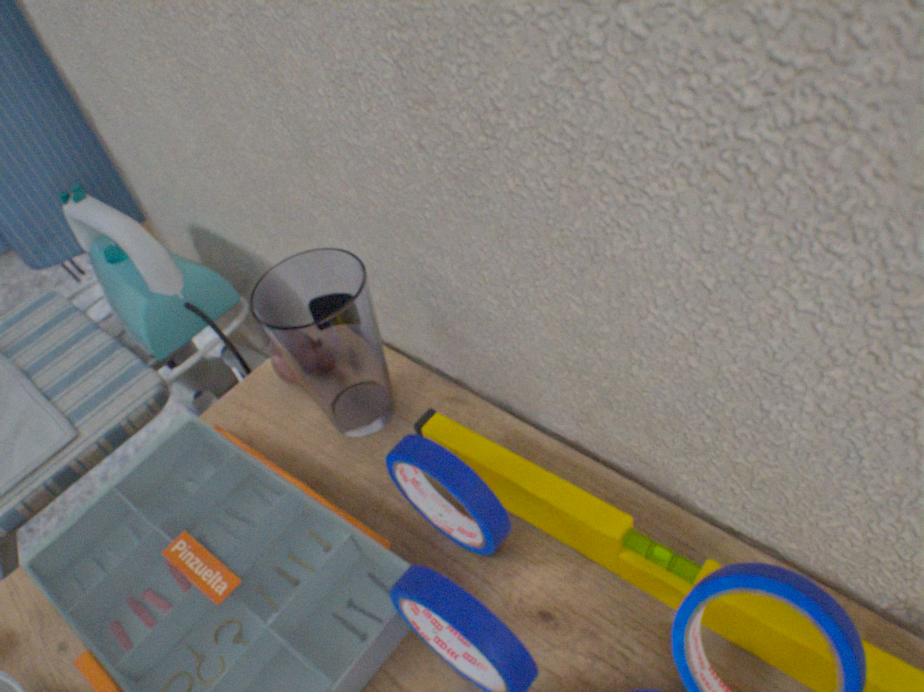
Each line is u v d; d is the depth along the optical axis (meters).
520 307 0.490
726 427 0.422
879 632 0.406
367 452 0.575
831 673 0.365
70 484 0.674
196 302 0.751
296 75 0.488
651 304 0.396
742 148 0.293
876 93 0.242
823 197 0.282
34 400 0.732
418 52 0.389
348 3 0.401
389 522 0.525
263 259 0.777
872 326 0.306
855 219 0.279
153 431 1.901
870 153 0.258
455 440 0.503
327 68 0.457
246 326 1.007
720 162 0.305
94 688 0.431
